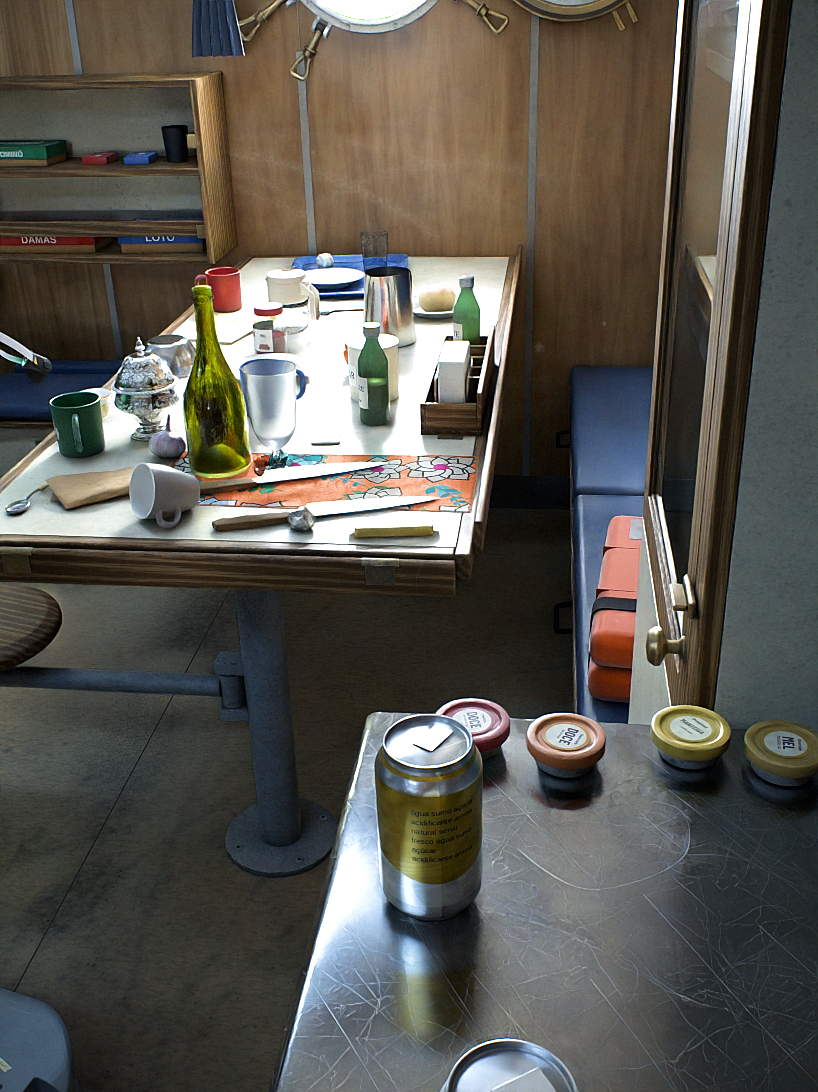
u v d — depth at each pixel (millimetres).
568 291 3129
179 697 2571
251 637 1902
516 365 3241
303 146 3043
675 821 803
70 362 3357
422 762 678
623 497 2383
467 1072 486
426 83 2937
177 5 2928
